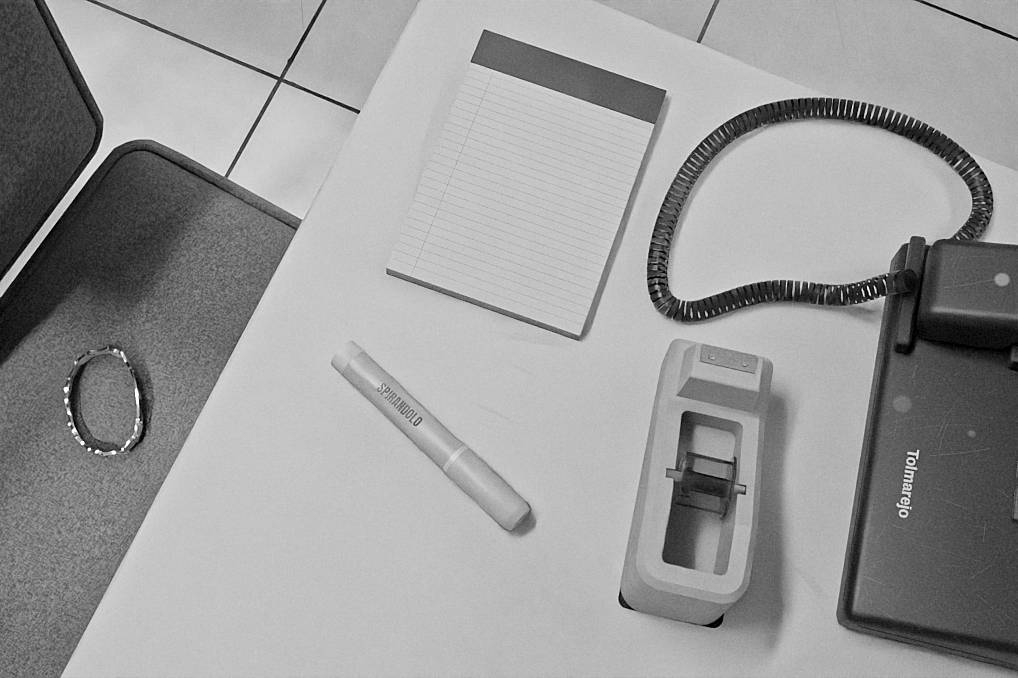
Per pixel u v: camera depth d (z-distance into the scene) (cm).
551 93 79.5
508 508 70.6
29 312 104.0
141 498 99.9
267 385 73.8
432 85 80.1
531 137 78.5
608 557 71.8
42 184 101.5
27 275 106.0
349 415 73.5
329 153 161.0
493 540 71.7
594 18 82.1
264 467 72.4
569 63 80.1
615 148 78.5
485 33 80.5
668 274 77.1
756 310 76.6
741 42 168.7
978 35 170.7
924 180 79.8
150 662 68.9
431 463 72.9
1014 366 71.5
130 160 109.2
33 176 100.0
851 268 77.7
